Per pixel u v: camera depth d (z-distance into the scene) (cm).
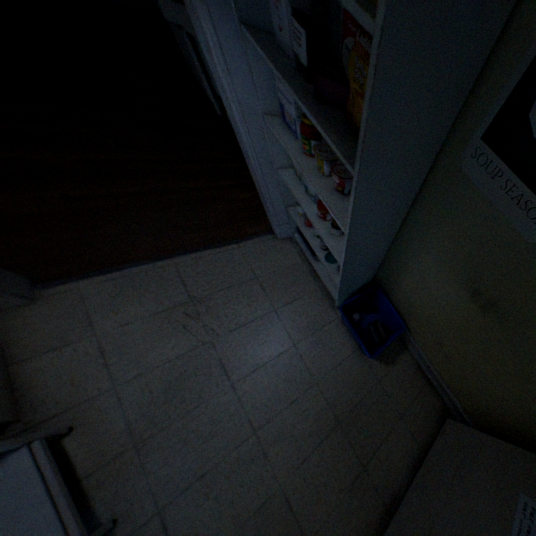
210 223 132.5
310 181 70.6
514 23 38.6
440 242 80.1
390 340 123.8
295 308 130.4
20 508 57.2
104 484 70.9
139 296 99.2
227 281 120.2
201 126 168.8
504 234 58.7
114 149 128.0
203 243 124.5
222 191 147.9
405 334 148.8
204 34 58.9
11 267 85.4
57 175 108.1
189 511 75.9
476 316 83.3
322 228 92.9
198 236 125.2
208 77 169.0
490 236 62.4
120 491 71.6
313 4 63.0
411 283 111.7
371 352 131.2
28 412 71.0
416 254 96.0
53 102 125.3
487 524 70.4
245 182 161.1
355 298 126.4
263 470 89.5
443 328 107.1
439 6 27.6
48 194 102.6
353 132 54.8
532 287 59.3
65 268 92.4
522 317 66.6
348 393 120.1
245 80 70.8
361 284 134.3
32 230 93.6
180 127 158.8
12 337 77.1
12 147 105.3
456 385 125.1
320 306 138.7
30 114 116.4
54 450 69.8
